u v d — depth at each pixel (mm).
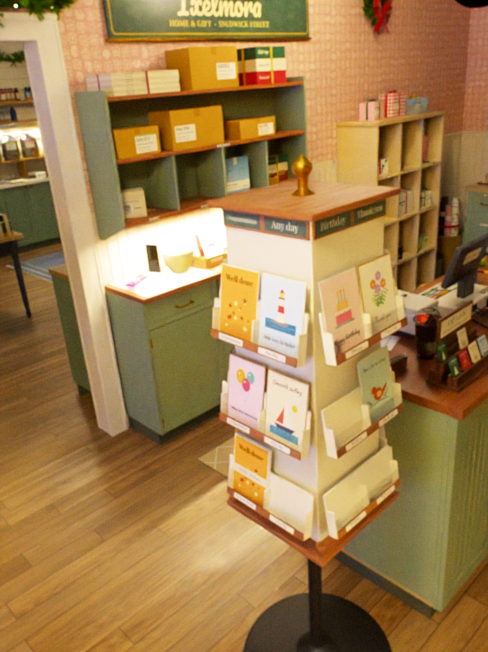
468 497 1943
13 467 3147
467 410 1705
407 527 1995
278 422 1435
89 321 3083
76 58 2708
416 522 1957
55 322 5142
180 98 3148
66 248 3011
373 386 1479
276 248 1302
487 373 1874
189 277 3118
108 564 2448
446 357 1820
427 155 4657
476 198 4890
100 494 2881
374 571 2229
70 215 2854
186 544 2523
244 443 1594
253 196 1391
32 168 7964
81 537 2609
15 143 7485
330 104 4031
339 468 1524
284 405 1409
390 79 4447
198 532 2586
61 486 2963
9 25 2455
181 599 2252
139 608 2227
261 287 1381
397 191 1356
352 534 1567
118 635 2122
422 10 4526
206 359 3277
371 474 1584
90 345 3182
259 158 3414
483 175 5399
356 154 4086
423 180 4753
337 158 4215
